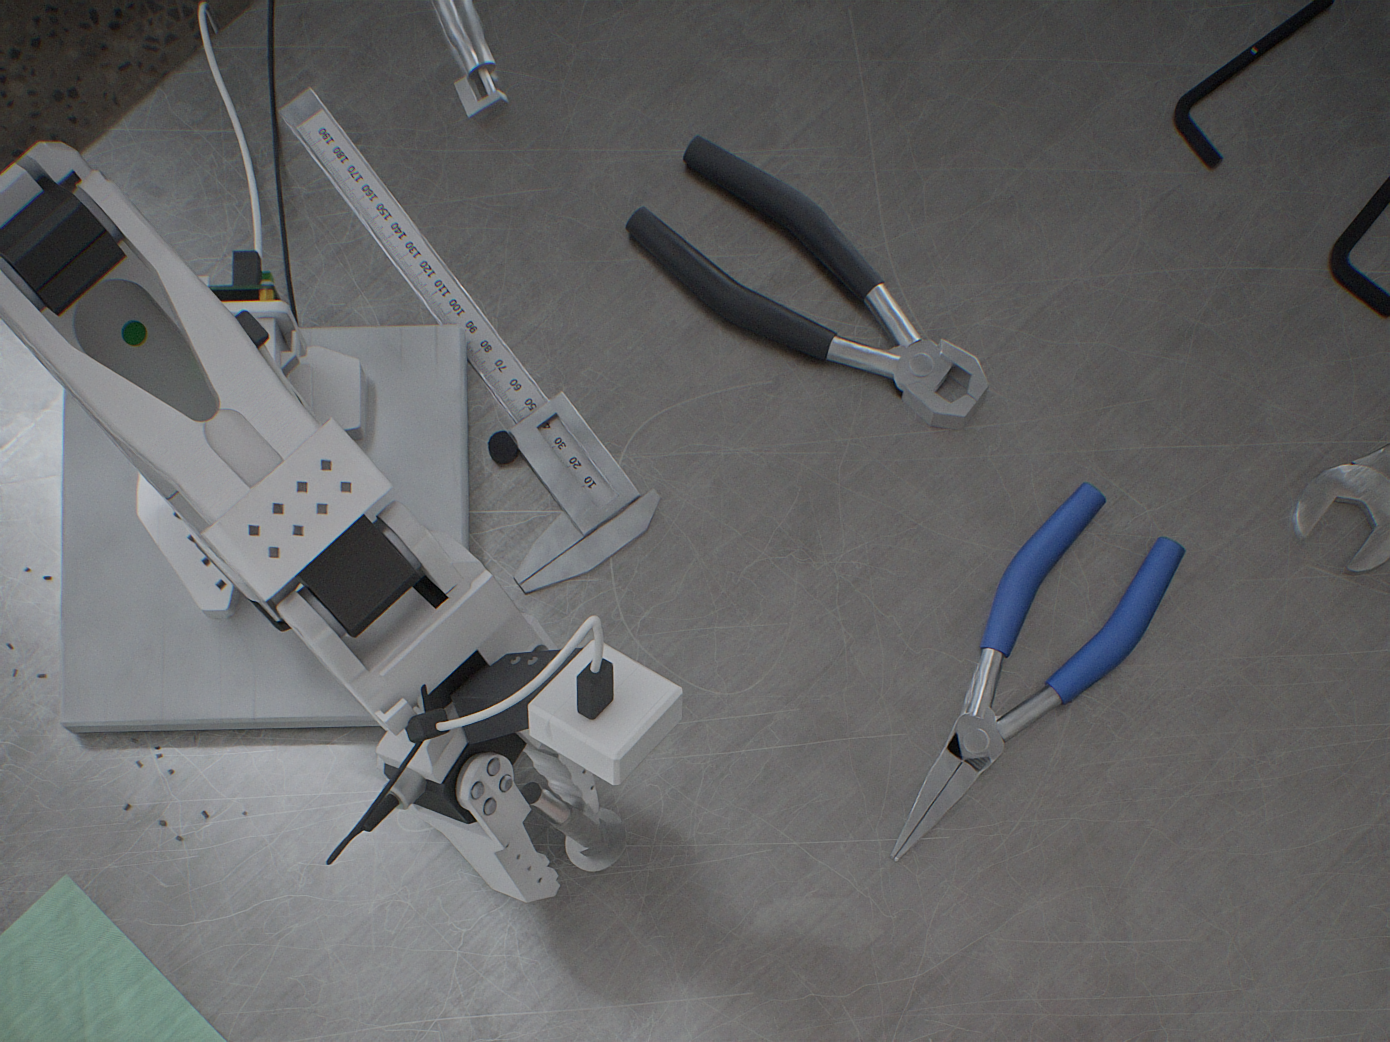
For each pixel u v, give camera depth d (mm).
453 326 1015
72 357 785
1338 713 1014
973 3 1054
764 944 1002
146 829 1008
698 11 1054
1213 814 1008
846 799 1009
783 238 1041
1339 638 1018
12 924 1002
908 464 1028
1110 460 1028
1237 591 1020
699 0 1054
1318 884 1005
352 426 994
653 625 1019
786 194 1028
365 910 1004
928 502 1026
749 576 1022
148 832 1008
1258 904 1004
